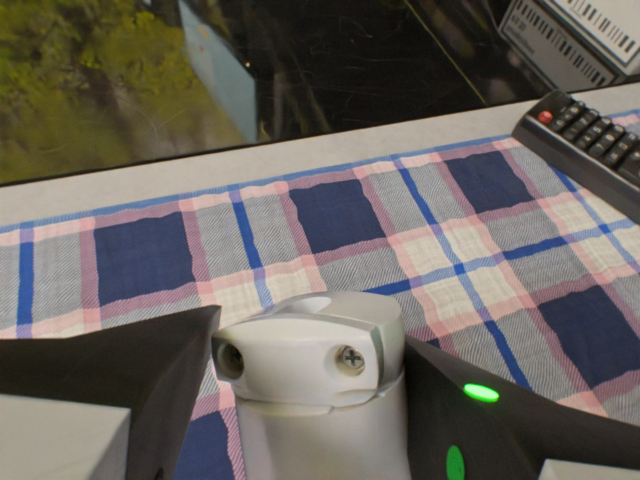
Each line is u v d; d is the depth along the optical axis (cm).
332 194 23.1
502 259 22.1
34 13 31.2
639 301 21.6
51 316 17.8
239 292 19.3
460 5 36.7
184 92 26.6
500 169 25.8
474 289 20.8
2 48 26.9
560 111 26.3
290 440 7.7
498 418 5.7
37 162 22.3
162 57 28.3
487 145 26.9
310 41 31.2
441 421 7.2
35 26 30.4
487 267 21.7
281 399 8.1
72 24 31.0
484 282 21.1
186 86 27.0
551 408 6.5
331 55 30.6
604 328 20.5
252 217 21.7
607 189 24.4
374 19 33.9
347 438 7.6
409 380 9.0
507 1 38.1
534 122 25.6
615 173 23.8
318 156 24.8
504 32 35.1
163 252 20.1
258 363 8.2
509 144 27.1
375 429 7.9
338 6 36.6
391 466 8.1
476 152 26.4
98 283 18.8
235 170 23.5
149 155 23.5
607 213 24.7
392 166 24.8
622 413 18.2
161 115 25.3
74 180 21.9
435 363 8.1
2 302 17.9
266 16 34.5
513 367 18.9
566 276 21.9
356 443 7.7
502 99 30.0
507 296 20.8
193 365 7.5
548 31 35.9
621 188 23.8
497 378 7.7
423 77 30.4
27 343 5.6
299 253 20.9
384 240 21.9
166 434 6.1
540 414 6.1
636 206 23.7
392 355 8.2
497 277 21.4
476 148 26.6
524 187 25.2
